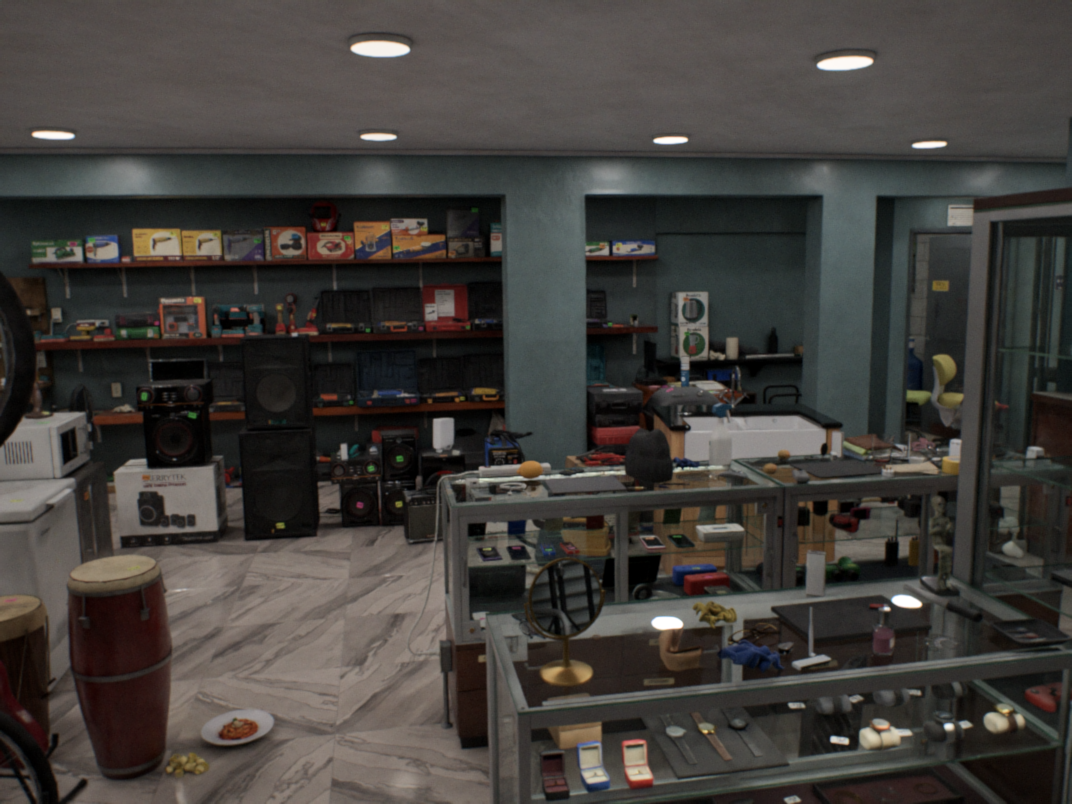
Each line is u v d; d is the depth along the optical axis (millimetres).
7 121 4713
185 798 3008
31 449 4100
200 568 5384
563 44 3321
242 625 4502
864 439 3869
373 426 7914
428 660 4072
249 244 7155
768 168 6621
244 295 7560
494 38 3220
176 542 5848
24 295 7237
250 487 5878
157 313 7132
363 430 7903
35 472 4118
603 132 5499
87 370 7419
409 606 4734
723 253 8328
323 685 3836
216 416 7275
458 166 6218
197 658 4117
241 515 6558
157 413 5755
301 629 4444
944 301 8972
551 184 6353
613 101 4477
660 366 8348
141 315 7103
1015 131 5604
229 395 7581
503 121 5038
